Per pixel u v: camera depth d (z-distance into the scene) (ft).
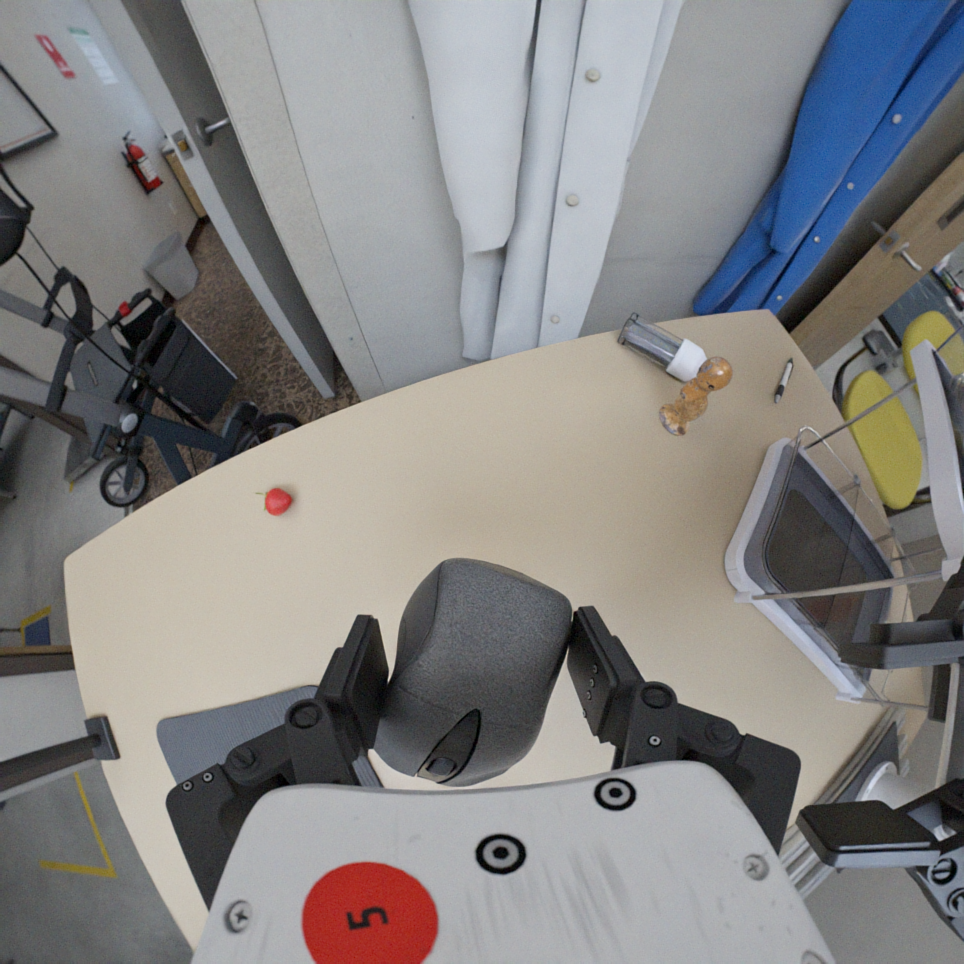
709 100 0.652
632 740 0.209
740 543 0.950
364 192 0.874
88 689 0.637
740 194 1.209
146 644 0.769
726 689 0.877
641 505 1.051
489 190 0.771
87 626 0.727
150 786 0.568
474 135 0.599
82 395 1.004
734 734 0.206
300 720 0.215
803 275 1.440
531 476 1.057
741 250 1.561
